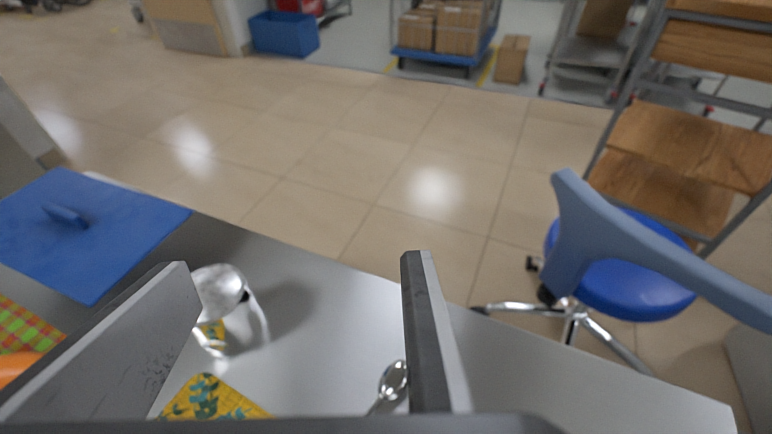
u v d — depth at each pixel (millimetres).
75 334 76
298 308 439
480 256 1588
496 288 1467
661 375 1197
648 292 850
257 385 376
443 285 1490
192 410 360
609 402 348
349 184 1988
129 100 2877
